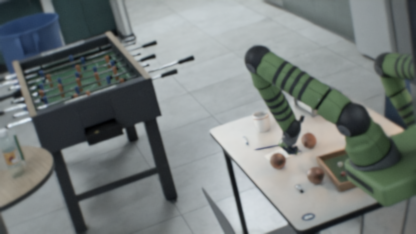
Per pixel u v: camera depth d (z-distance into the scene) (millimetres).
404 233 4151
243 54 7382
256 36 7787
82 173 5779
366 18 6298
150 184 5360
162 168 4995
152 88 4751
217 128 4111
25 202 5555
